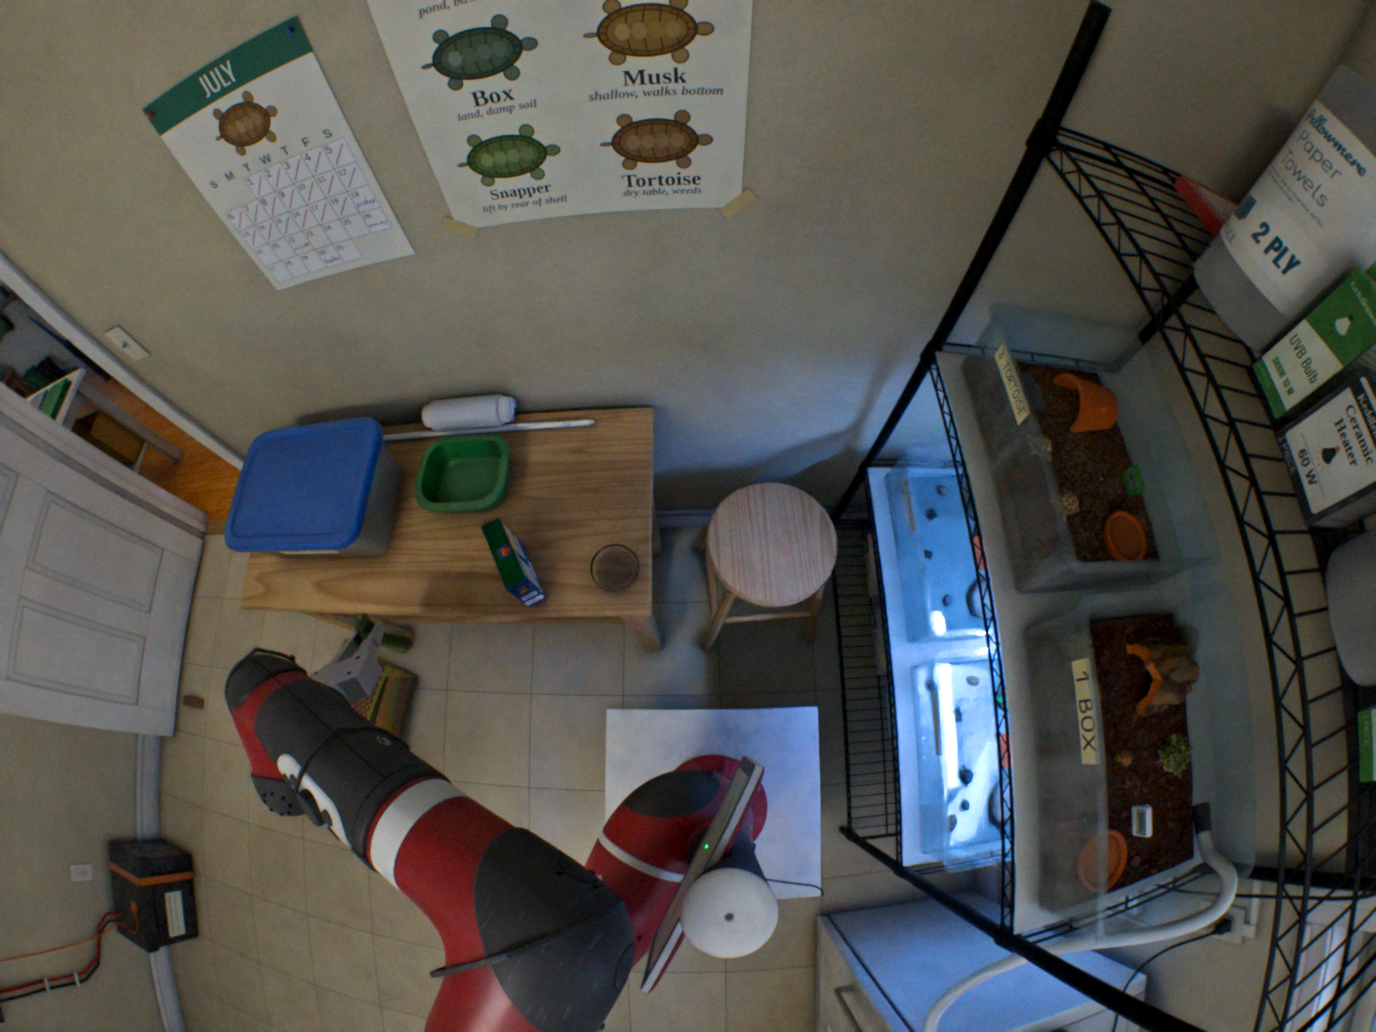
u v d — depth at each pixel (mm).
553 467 1053
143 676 1383
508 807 1491
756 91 481
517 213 639
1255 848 463
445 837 278
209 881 1312
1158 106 371
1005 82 418
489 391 1053
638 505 1022
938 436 1256
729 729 990
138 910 978
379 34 346
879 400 1116
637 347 950
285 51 320
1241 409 563
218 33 256
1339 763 345
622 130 529
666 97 487
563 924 242
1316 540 318
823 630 1677
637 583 970
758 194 632
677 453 1345
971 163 545
